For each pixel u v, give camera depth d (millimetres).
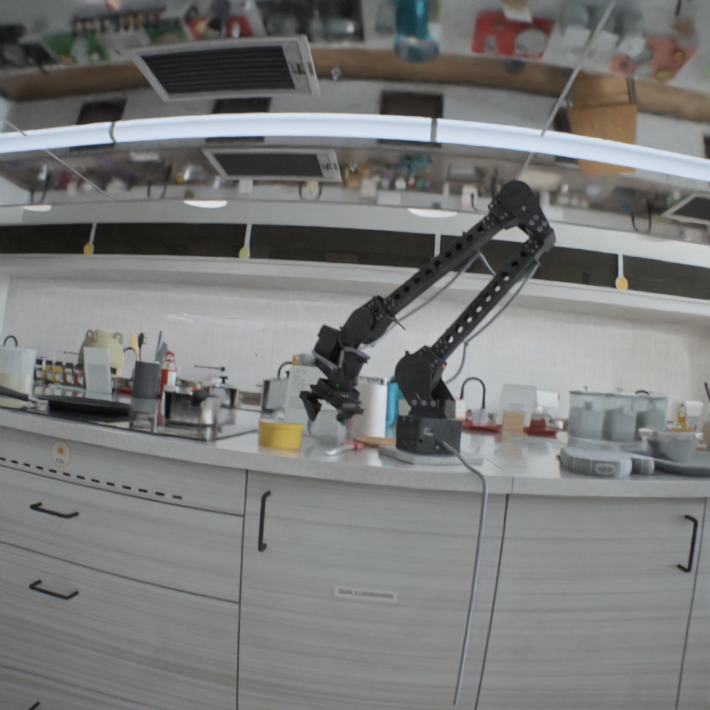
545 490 720
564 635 713
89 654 760
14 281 4867
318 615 746
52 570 782
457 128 1615
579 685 700
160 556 773
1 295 4765
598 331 4385
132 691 748
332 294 4587
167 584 767
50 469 802
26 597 780
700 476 759
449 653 724
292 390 1185
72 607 772
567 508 738
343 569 752
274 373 4546
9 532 795
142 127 1704
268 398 2031
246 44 1232
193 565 768
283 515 767
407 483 736
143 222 4096
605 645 705
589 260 3799
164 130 1703
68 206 4909
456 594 735
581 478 726
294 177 2168
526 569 732
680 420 3841
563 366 4375
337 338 972
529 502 744
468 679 716
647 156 1561
